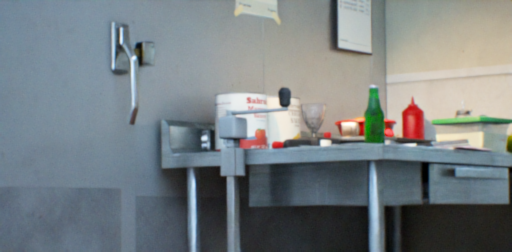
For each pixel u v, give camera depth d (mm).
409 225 4573
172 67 3704
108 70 3445
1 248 3110
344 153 3234
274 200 3677
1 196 3118
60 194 3276
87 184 3358
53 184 3260
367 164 3246
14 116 3167
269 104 3775
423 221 4539
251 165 3735
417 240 4550
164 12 3689
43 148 3239
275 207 4069
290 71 4179
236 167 3396
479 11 4448
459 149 3487
